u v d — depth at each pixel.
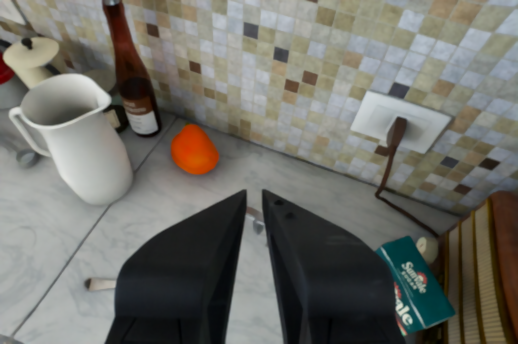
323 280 0.069
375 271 0.070
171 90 0.628
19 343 1.181
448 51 0.376
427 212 0.577
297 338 0.096
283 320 0.102
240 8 0.440
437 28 0.362
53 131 0.395
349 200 0.582
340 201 0.579
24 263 0.480
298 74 0.486
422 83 0.421
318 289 0.068
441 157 0.500
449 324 0.365
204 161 0.544
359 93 0.471
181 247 0.081
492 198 0.365
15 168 0.576
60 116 0.477
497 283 0.308
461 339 0.333
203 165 0.554
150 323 0.068
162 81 0.617
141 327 0.067
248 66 0.511
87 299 0.458
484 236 0.353
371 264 0.072
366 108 0.475
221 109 0.613
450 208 0.579
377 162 0.562
